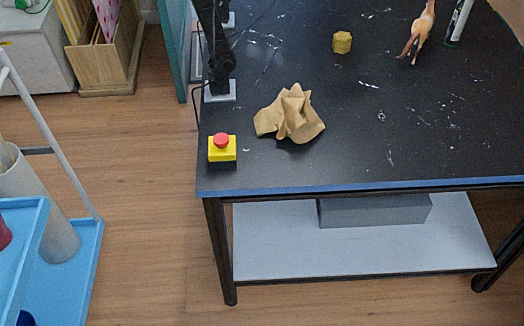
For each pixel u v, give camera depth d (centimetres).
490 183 109.7
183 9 255.3
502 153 110.3
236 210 165.0
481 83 127.6
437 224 158.9
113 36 229.5
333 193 110.6
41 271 160.2
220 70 117.5
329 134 116.0
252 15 154.0
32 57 219.5
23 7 212.9
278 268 149.3
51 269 160.6
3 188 125.6
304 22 150.3
